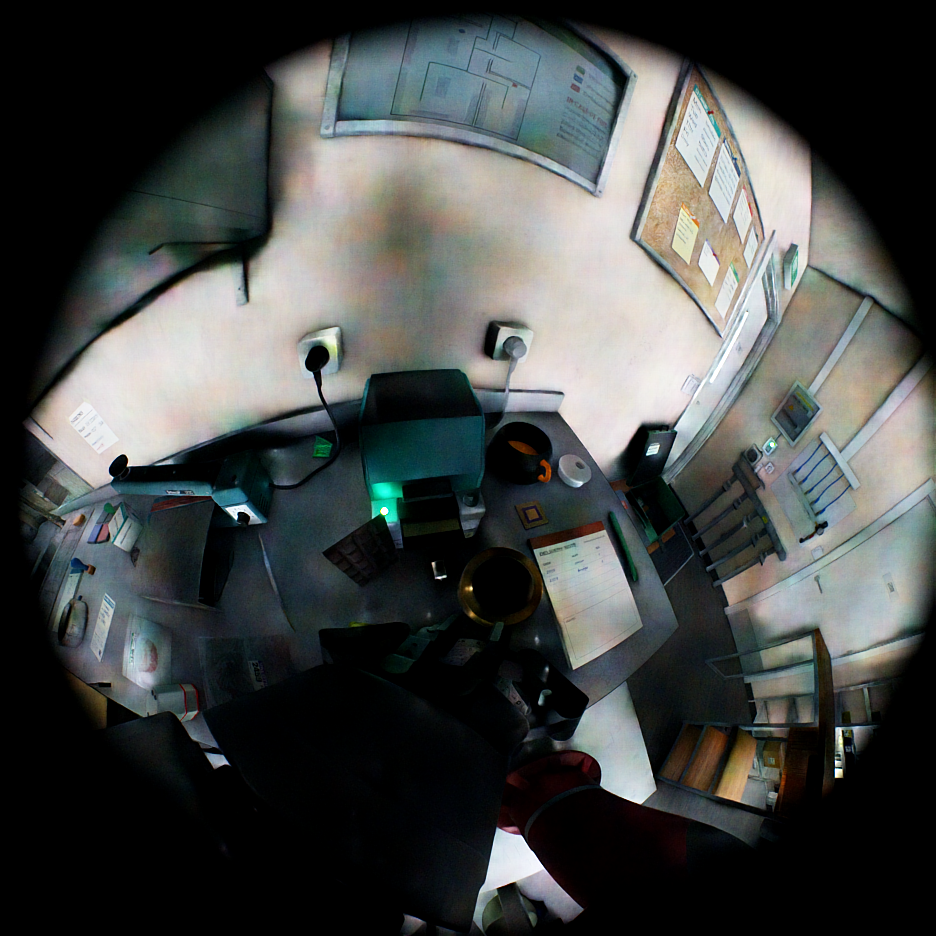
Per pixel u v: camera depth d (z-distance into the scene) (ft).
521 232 0.726
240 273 0.315
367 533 0.630
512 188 0.473
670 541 4.971
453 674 0.224
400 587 0.875
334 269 0.622
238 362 0.672
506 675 0.321
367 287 0.789
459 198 0.501
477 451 0.810
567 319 1.282
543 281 1.021
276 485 0.917
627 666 0.730
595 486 1.451
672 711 1.904
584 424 2.294
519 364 1.516
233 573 0.607
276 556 0.771
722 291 0.923
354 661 0.224
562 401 1.935
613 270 0.959
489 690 0.221
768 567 2.390
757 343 1.938
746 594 2.931
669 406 2.548
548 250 0.839
